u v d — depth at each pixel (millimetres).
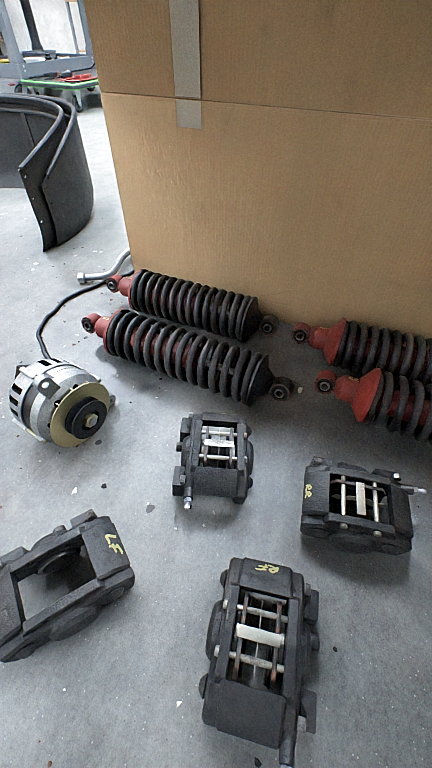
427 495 528
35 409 503
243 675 383
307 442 591
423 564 461
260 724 313
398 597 435
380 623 416
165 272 856
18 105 1226
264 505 515
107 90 621
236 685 325
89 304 864
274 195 631
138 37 549
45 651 396
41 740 347
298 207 629
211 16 498
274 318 722
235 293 817
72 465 558
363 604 430
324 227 635
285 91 523
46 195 952
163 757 340
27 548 471
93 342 765
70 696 370
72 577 447
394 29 438
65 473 548
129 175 716
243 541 480
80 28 4362
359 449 583
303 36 475
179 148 640
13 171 1400
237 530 490
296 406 645
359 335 711
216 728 323
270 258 720
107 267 990
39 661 389
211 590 439
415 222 573
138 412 633
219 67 535
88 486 533
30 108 1215
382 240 612
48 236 1022
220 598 433
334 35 462
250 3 473
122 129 657
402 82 467
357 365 657
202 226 731
